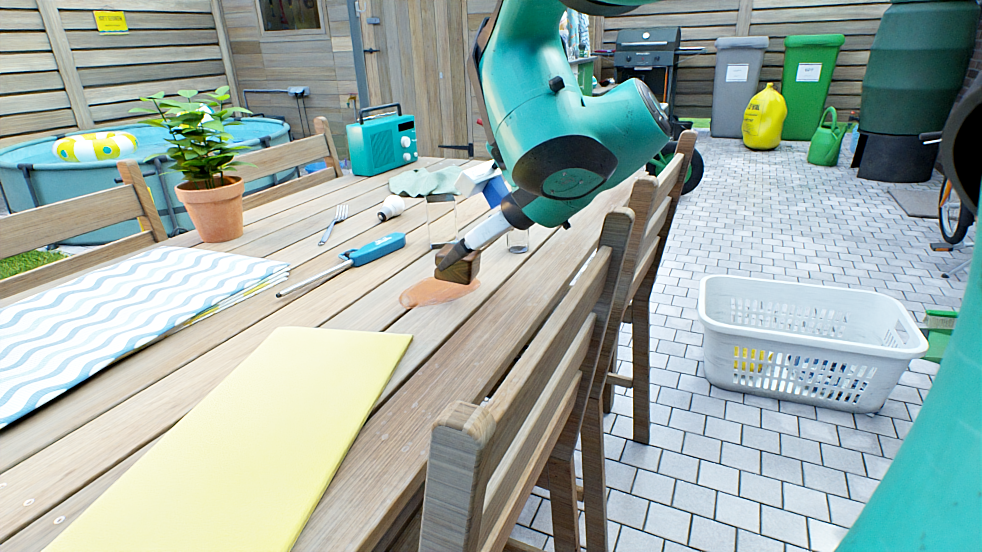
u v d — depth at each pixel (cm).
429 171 151.8
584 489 111.1
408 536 74.7
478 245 64.5
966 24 342.8
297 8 597.4
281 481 45.8
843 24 526.4
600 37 625.0
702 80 599.7
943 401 11.9
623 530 126.7
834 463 143.5
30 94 400.0
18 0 384.1
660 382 179.1
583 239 97.8
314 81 509.3
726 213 338.1
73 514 44.0
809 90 512.0
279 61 518.3
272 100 540.7
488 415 32.6
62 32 409.3
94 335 69.6
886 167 386.0
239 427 52.6
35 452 51.4
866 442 150.1
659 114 52.0
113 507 44.0
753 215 333.5
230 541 40.5
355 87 491.9
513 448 50.2
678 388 175.8
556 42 51.4
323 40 487.7
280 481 45.8
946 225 285.0
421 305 76.0
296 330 69.3
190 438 51.4
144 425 54.0
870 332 178.0
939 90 356.8
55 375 60.3
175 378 61.5
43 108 406.9
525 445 52.4
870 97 384.4
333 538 40.9
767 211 338.1
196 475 46.9
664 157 365.1
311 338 67.5
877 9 511.3
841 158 461.5
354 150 146.5
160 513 43.2
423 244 98.4
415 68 457.9
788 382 163.7
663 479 140.6
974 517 10.0
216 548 40.0
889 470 13.2
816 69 502.7
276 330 70.0
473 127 455.8
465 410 32.6
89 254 103.5
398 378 59.9
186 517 42.8
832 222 315.5
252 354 65.2
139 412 56.0
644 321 138.4
